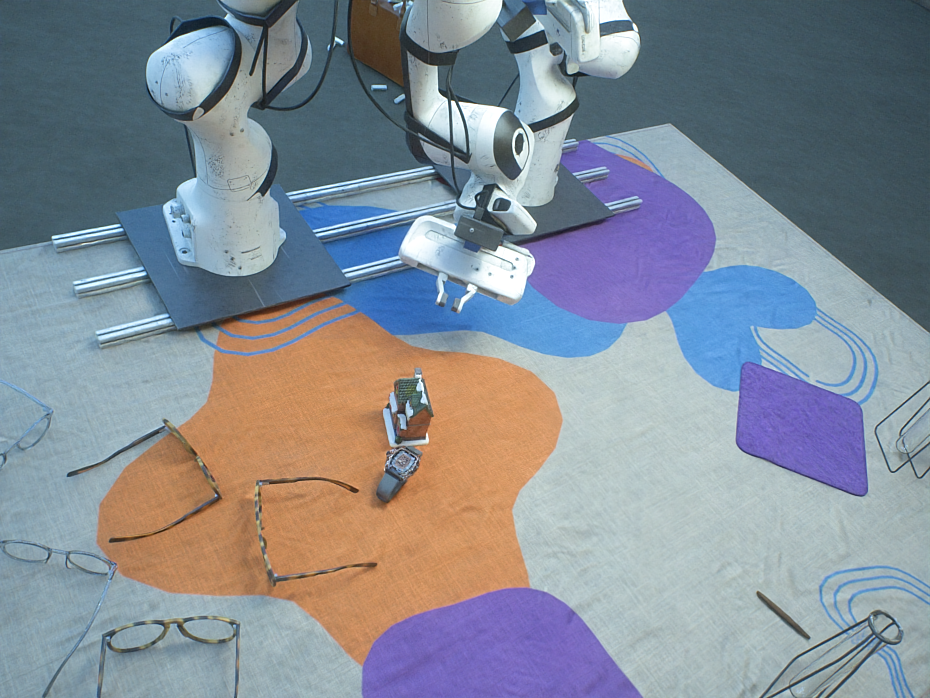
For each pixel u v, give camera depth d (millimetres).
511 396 1279
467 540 1080
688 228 1727
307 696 900
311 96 1009
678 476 1238
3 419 1059
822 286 1682
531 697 953
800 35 4922
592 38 1120
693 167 1915
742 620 1087
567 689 969
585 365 1365
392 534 1063
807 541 1205
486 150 1145
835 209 3532
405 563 1038
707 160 1953
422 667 950
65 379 1122
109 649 890
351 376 1236
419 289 1408
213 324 1250
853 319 1624
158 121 2916
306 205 1502
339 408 1189
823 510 1254
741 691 1016
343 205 1526
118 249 1318
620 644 1024
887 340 1599
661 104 3882
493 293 1232
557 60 1417
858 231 3442
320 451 1129
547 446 1224
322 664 927
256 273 1311
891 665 1089
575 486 1182
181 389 1152
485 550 1076
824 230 3388
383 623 976
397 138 3179
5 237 2361
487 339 1358
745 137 3829
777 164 3708
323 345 1268
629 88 3929
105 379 1136
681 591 1097
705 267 1640
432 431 1196
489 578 1048
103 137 2783
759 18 4977
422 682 938
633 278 1563
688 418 1330
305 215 1482
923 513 1295
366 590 1001
